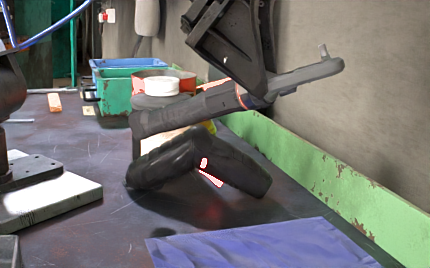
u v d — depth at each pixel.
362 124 0.699
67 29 6.257
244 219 0.515
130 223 0.496
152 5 1.949
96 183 0.557
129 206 0.538
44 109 0.995
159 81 0.627
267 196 0.579
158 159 0.557
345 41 0.729
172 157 0.553
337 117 0.766
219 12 0.393
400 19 0.597
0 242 0.391
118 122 0.906
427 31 0.549
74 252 0.430
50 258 0.416
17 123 0.876
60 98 1.111
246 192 0.562
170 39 1.936
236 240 0.466
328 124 0.795
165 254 0.435
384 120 0.646
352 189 0.501
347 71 0.730
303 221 0.510
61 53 6.262
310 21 0.832
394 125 0.625
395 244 0.431
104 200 0.551
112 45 4.309
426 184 0.566
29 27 2.773
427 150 0.563
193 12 0.410
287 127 0.947
